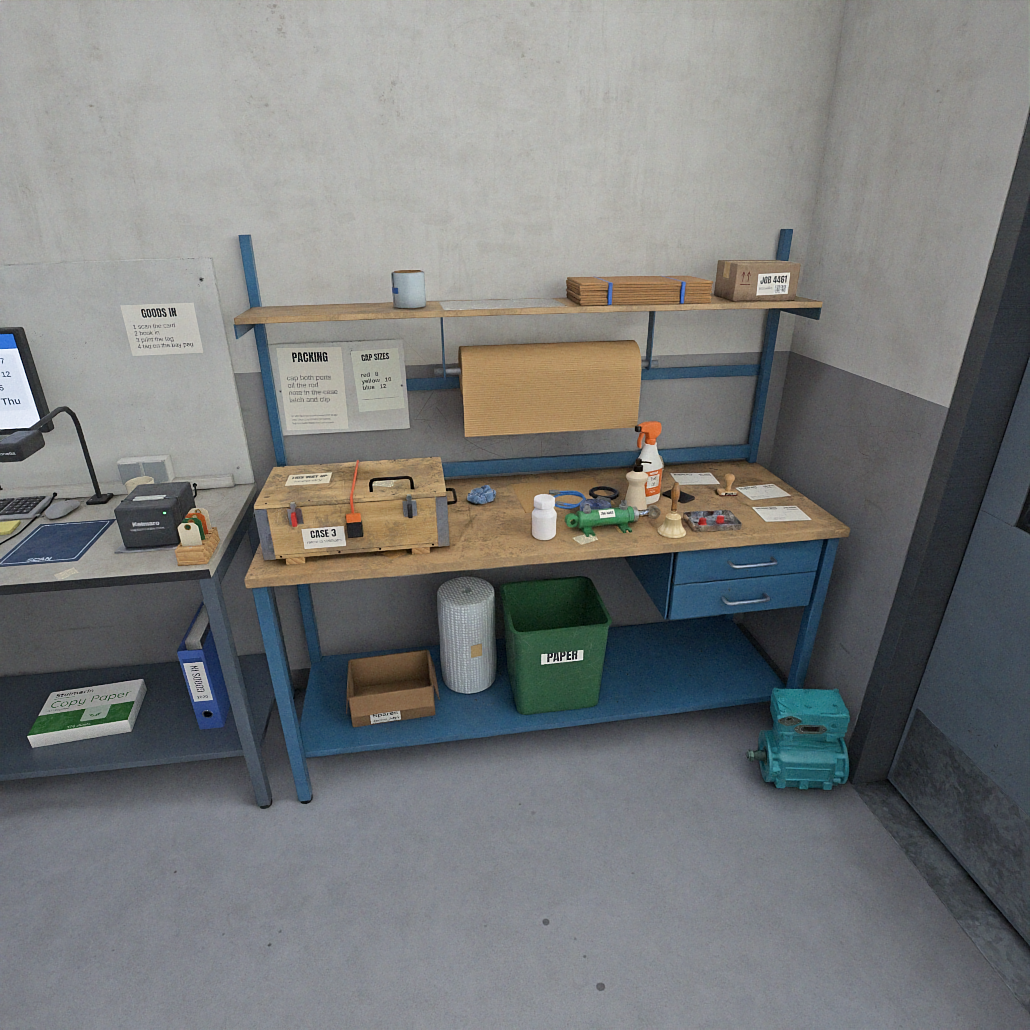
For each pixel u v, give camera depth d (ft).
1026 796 5.201
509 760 7.261
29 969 5.157
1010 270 4.607
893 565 6.027
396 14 5.513
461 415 7.164
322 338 6.580
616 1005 4.946
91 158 5.600
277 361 6.530
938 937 5.360
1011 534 5.205
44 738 6.466
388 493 5.550
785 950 5.304
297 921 5.572
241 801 6.748
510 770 7.129
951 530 5.569
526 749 7.410
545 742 7.507
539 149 6.151
